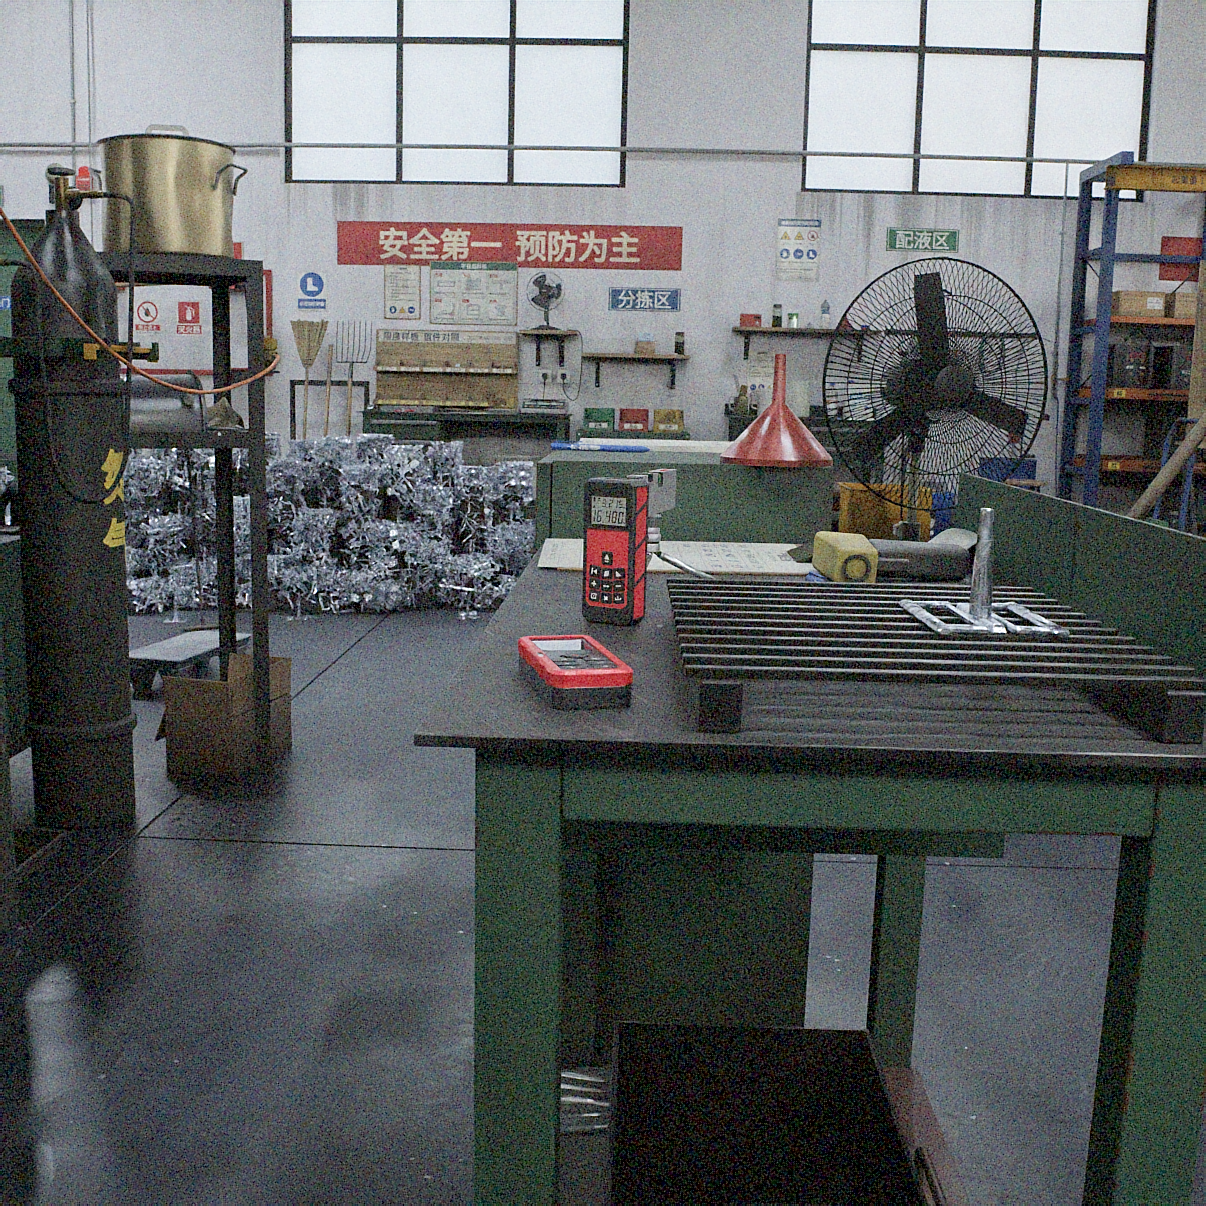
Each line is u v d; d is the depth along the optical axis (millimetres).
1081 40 8814
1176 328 8845
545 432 9224
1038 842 2935
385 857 2755
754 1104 1318
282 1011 2063
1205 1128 1773
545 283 8872
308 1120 1756
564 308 9080
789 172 8882
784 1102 1317
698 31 8751
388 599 5625
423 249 9041
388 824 2962
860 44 8844
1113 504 9175
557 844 753
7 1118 1730
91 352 2621
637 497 1033
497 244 9019
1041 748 710
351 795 3164
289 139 9067
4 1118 1730
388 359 9146
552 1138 784
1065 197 8790
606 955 1686
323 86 9028
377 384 9177
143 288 9149
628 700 781
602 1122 1464
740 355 9093
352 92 9029
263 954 2269
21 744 3057
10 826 2339
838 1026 2059
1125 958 776
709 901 1670
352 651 4857
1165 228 8857
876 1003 1580
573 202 8961
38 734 2824
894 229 8916
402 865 2712
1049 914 2523
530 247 9016
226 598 3609
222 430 3265
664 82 8812
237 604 5672
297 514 6005
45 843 2737
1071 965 2294
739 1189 1334
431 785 3260
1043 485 8387
